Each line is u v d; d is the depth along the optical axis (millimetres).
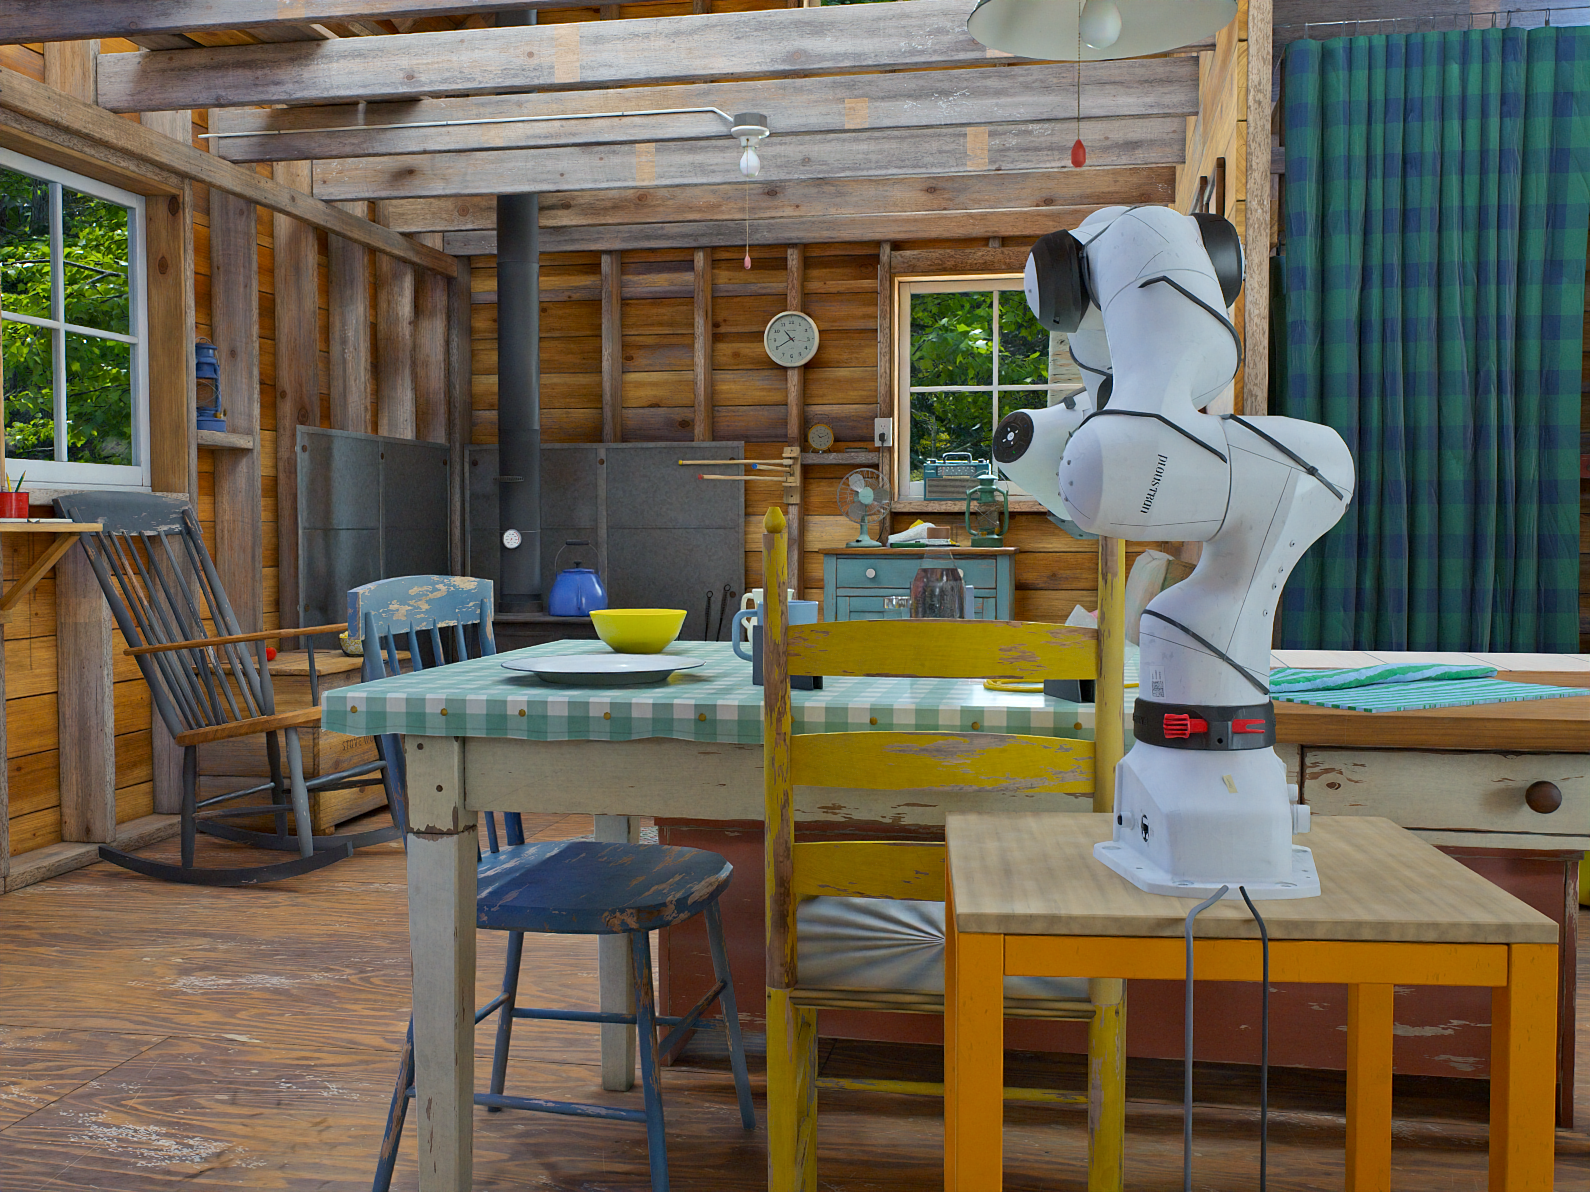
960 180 5683
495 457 6650
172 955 3415
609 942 2578
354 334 5937
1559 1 3597
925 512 6487
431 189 5432
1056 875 1292
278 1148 2355
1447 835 1659
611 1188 2212
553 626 5548
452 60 4118
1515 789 1643
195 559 4513
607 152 5305
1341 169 3138
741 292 6595
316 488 5511
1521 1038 1142
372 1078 2653
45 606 4355
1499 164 3095
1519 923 1139
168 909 3825
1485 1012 2444
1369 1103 1531
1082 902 1199
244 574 5178
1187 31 2139
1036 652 1605
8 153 4149
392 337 6340
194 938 3555
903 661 1622
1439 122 3110
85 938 3556
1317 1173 2261
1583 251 3088
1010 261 6228
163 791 4851
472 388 6846
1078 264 1524
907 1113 2493
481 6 3463
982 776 1623
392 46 4149
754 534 6631
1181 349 1351
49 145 4137
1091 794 1729
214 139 5130
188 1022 2954
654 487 6521
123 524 4354
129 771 4742
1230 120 3323
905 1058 2750
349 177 5489
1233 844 1229
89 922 3700
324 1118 2474
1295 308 3182
